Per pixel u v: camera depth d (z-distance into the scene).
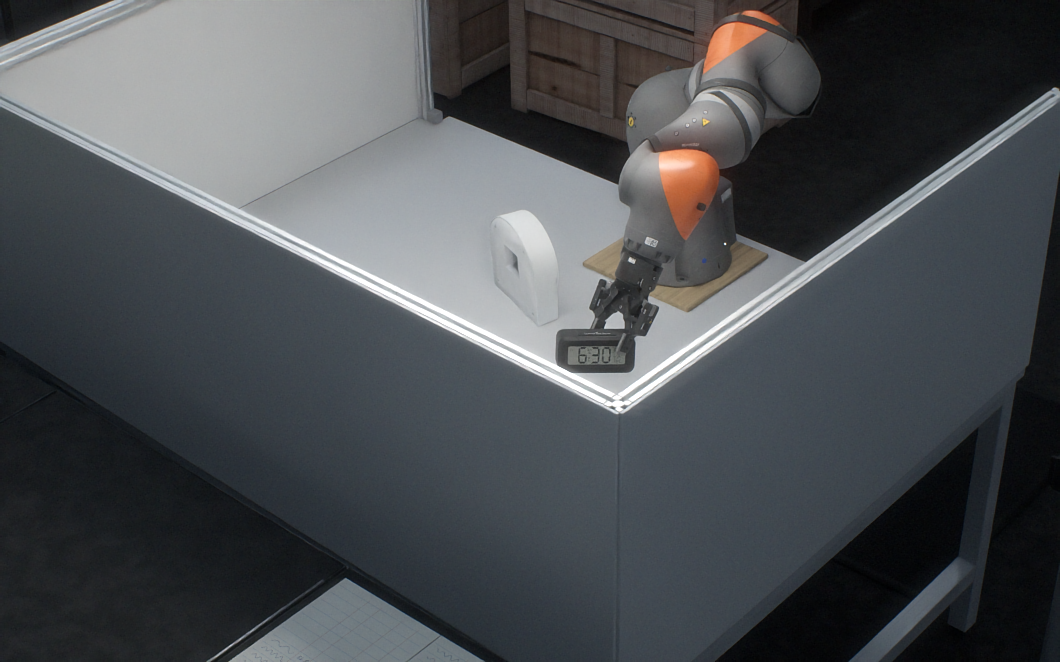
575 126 6.103
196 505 3.012
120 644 2.741
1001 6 6.869
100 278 3.375
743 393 2.775
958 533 4.347
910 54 6.526
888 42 6.611
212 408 3.301
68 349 3.598
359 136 4.457
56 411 3.235
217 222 3.011
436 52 6.190
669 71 3.772
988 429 3.739
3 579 2.866
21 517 2.992
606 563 2.698
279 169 4.291
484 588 2.952
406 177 4.343
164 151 3.997
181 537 2.945
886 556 4.286
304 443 3.134
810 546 3.178
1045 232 3.468
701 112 3.217
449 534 2.951
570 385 2.587
